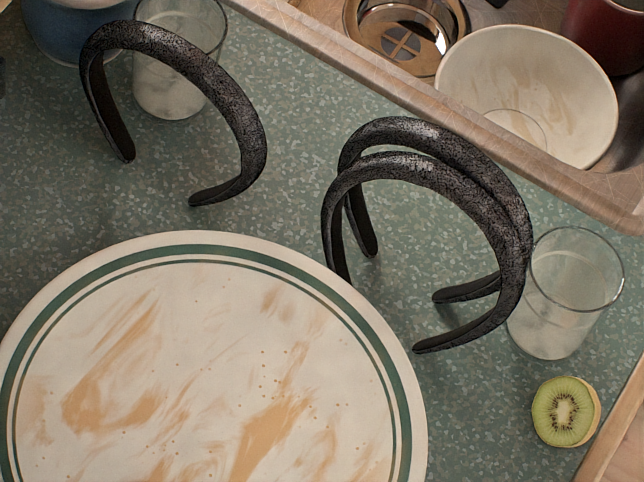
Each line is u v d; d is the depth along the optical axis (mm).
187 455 1076
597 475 1142
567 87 1490
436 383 1156
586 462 1145
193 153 1213
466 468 1130
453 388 1156
